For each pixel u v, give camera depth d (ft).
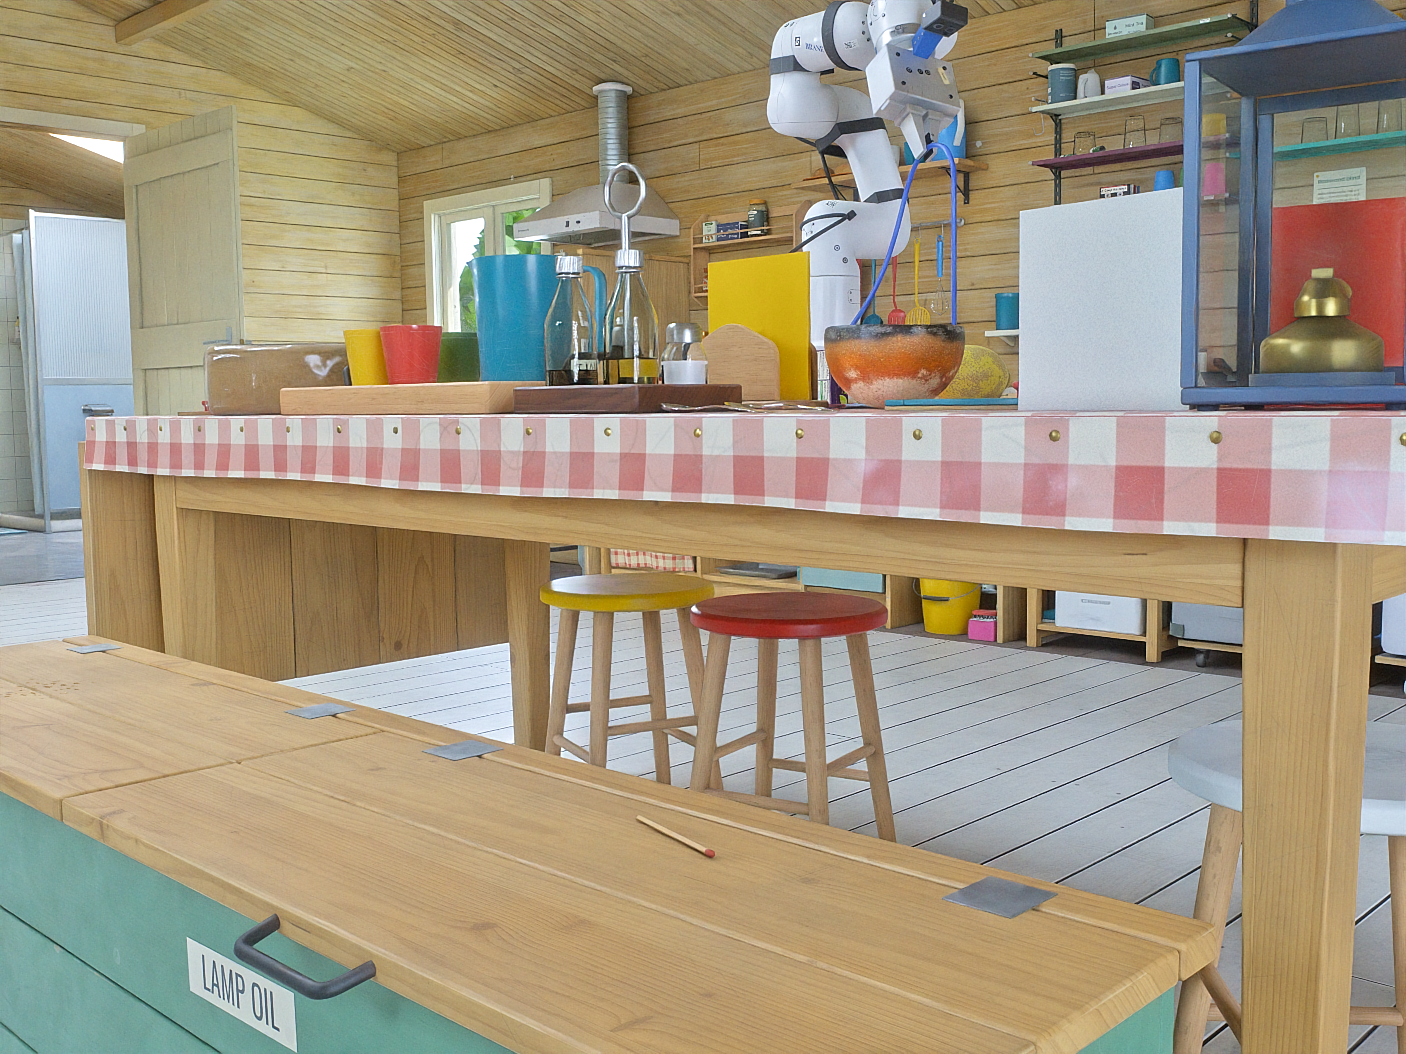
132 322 20.683
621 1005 2.368
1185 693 11.640
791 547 4.032
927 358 4.527
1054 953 2.561
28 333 28.032
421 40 19.199
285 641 7.781
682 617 7.726
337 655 8.025
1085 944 2.600
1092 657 13.301
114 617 7.077
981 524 3.579
